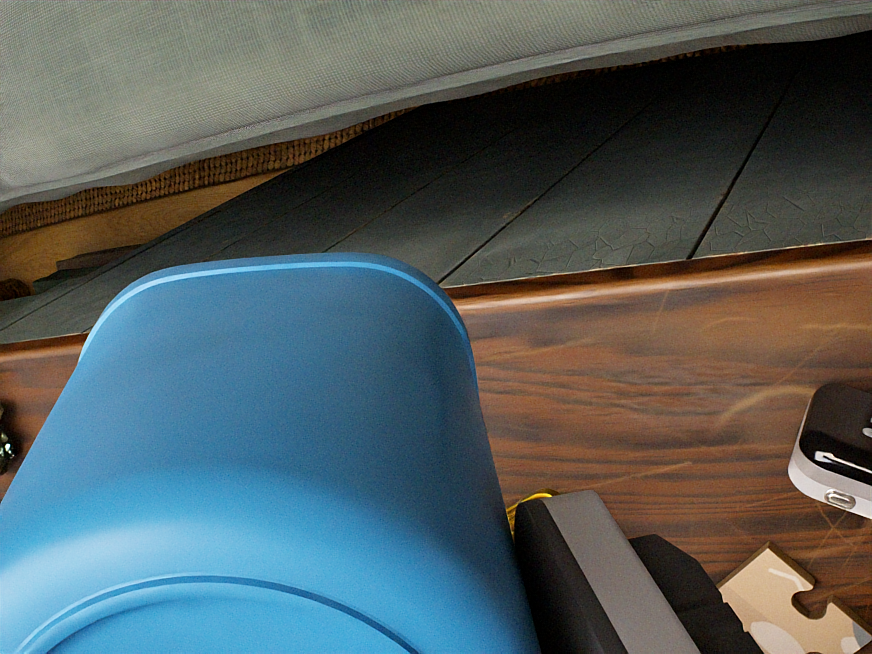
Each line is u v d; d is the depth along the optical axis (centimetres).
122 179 52.4
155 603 6.3
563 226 52.2
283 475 6.7
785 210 44.5
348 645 6.5
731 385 40.3
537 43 38.2
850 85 69.9
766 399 39.8
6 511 7.3
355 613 6.4
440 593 6.6
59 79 47.2
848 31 35.1
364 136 114.4
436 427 9.2
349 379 9.2
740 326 39.1
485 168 74.2
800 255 38.0
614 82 103.2
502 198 62.6
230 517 6.4
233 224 81.7
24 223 178.4
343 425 8.0
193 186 157.1
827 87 71.2
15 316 71.4
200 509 6.4
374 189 78.5
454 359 12.7
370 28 39.4
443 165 80.5
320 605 6.3
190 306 12.5
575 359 42.9
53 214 173.9
